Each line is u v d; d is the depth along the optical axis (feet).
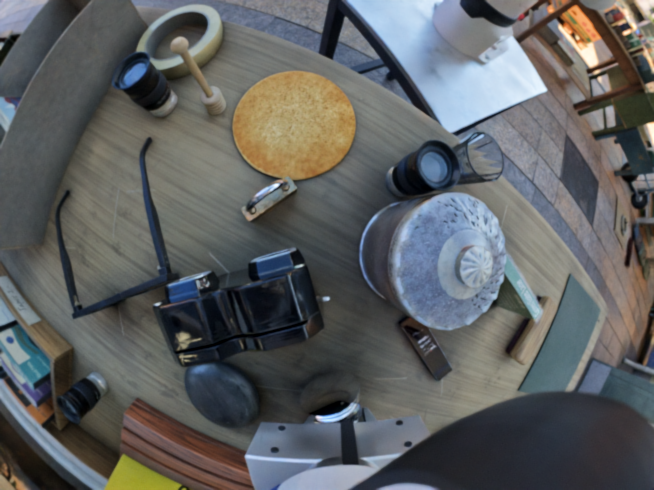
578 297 1.010
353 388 0.706
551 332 0.984
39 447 0.865
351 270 0.821
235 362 0.789
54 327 0.664
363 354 0.847
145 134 0.696
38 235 0.598
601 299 1.092
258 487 0.437
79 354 0.691
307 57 0.754
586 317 1.046
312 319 0.515
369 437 0.522
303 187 0.785
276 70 0.744
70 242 0.669
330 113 0.768
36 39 0.299
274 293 0.481
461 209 0.524
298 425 0.592
